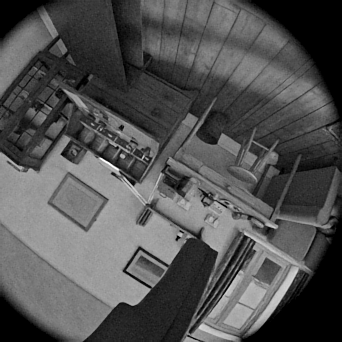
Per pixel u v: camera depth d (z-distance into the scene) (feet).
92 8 2.536
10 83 5.752
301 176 4.769
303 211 3.899
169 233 6.188
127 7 3.200
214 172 4.727
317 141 3.978
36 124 6.623
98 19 2.739
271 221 4.402
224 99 4.948
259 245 6.704
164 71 5.378
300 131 4.128
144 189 6.405
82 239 6.132
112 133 5.957
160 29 3.942
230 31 3.033
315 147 4.200
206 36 3.450
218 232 6.199
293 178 5.082
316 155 4.415
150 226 6.218
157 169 6.514
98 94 5.234
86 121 6.014
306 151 4.581
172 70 5.124
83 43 3.725
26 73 5.755
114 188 6.403
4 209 6.245
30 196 6.332
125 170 5.883
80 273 5.953
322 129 3.555
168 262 6.041
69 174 6.395
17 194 6.337
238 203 4.471
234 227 6.226
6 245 5.318
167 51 4.515
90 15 2.728
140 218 5.822
